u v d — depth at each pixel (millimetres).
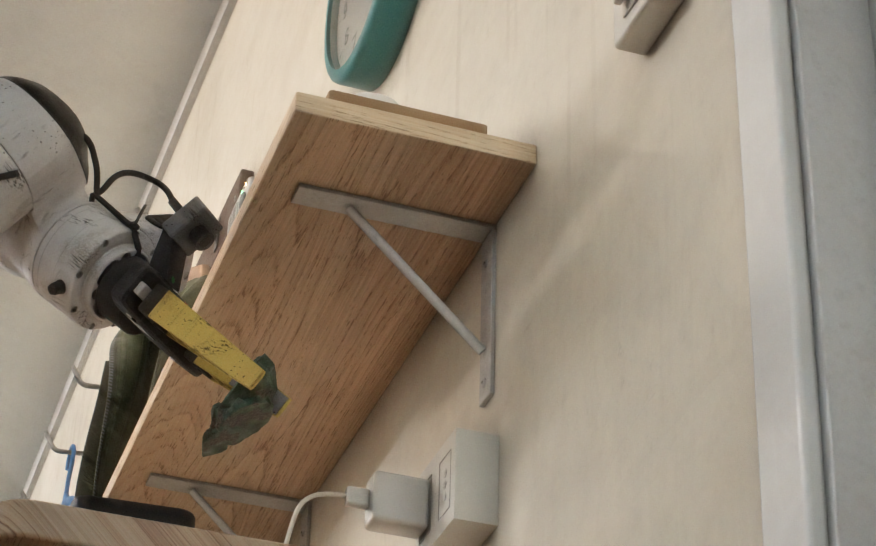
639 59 1487
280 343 1897
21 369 4254
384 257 1778
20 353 4201
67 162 1681
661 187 1400
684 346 1310
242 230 1749
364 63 2182
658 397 1334
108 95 3500
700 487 1245
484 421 1663
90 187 3721
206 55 3345
